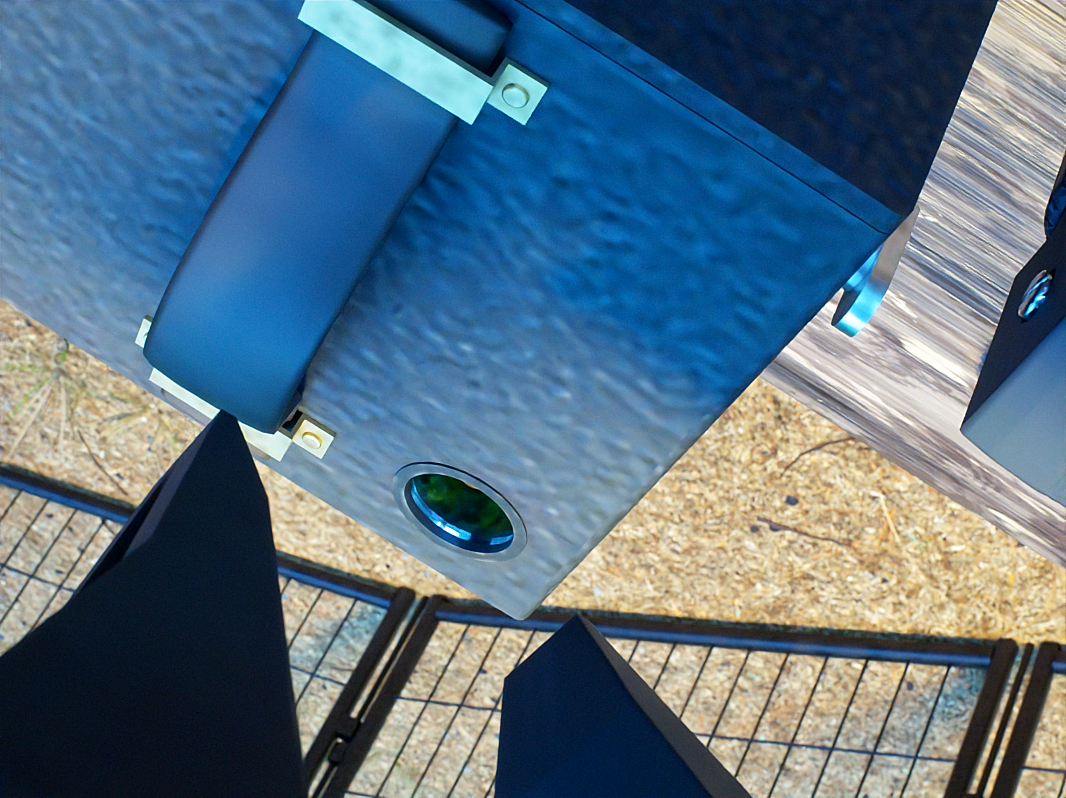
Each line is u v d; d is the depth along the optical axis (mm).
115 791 85
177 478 139
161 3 191
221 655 109
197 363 197
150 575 113
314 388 231
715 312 191
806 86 174
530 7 171
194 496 132
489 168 189
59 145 216
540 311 203
